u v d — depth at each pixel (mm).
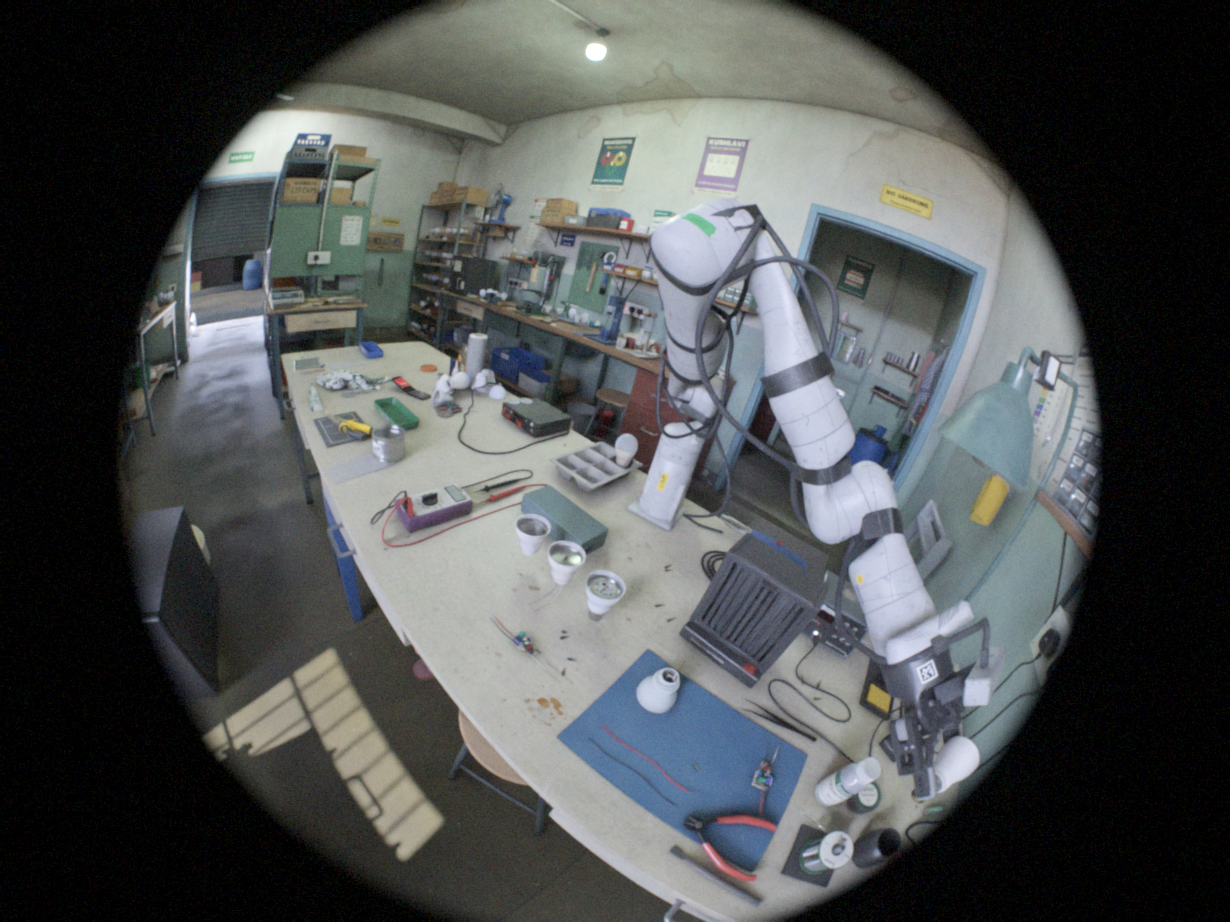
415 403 1070
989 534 732
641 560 706
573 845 665
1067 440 436
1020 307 854
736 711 442
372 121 2670
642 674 477
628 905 507
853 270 3326
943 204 1255
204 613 709
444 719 917
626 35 1293
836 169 1598
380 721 831
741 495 2749
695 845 266
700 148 2083
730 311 2327
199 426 1643
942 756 192
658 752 373
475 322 4117
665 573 688
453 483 771
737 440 2520
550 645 491
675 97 2016
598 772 338
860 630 535
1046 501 352
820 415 320
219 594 886
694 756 373
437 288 4011
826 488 342
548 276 3047
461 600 518
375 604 1198
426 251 4130
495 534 669
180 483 1196
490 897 465
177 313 2013
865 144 1413
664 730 403
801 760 371
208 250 2961
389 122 2830
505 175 3341
